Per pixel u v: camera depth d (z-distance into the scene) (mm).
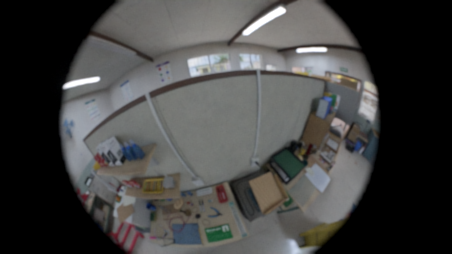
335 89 519
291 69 2884
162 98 316
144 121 327
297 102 583
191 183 658
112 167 209
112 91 1517
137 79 1830
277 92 469
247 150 631
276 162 691
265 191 504
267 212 342
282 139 752
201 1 387
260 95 431
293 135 824
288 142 851
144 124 333
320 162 547
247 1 390
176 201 553
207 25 1054
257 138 582
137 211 288
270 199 443
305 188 428
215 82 353
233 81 372
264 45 2279
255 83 404
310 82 539
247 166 760
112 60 599
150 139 375
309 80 522
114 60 653
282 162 687
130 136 326
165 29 793
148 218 334
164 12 390
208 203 582
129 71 1556
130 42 582
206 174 637
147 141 374
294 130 777
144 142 370
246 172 825
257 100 454
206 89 357
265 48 2465
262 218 669
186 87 329
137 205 338
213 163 589
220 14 743
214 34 1493
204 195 659
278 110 542
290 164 633
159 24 594
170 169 511
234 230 332
